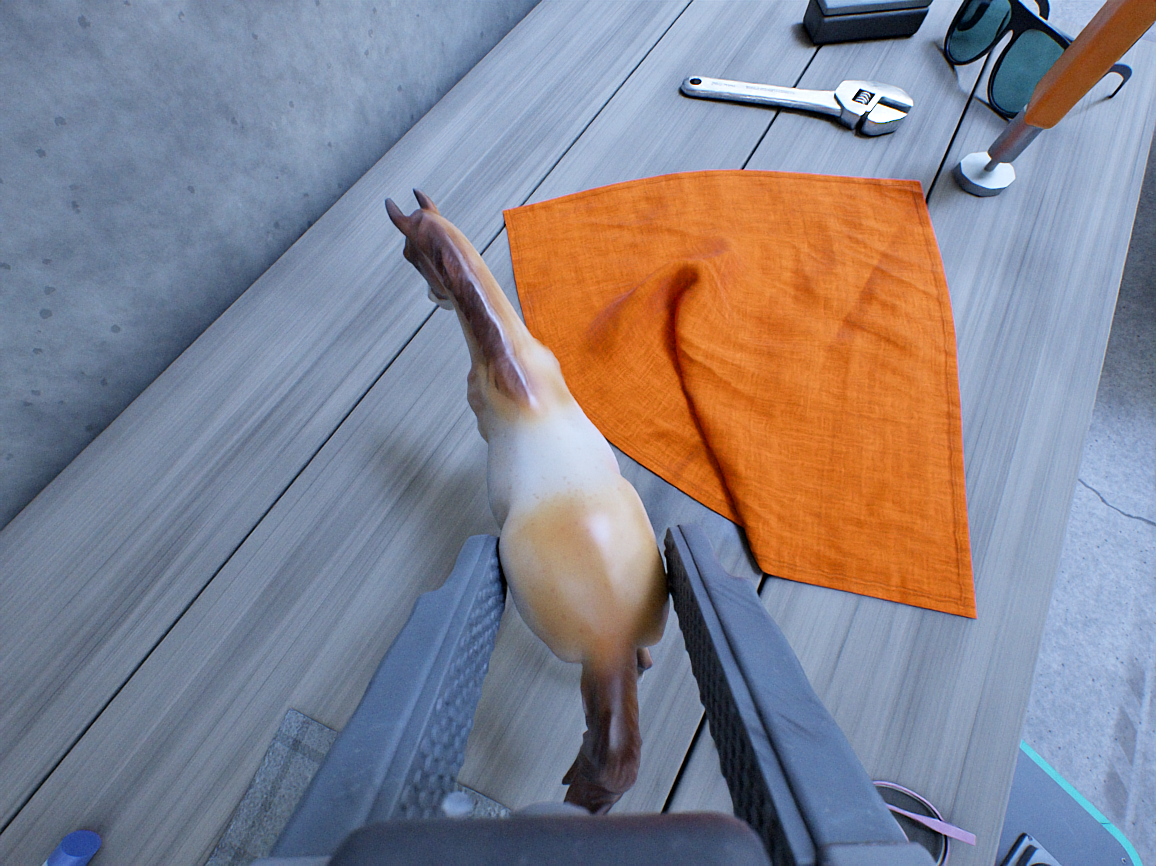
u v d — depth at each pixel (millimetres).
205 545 296
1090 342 328
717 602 104
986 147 402
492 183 407
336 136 390
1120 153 394
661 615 135
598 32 483
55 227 268
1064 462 297
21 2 222
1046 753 912
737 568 280
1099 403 1180
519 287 362
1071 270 351
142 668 271
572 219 386
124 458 321
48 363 295
